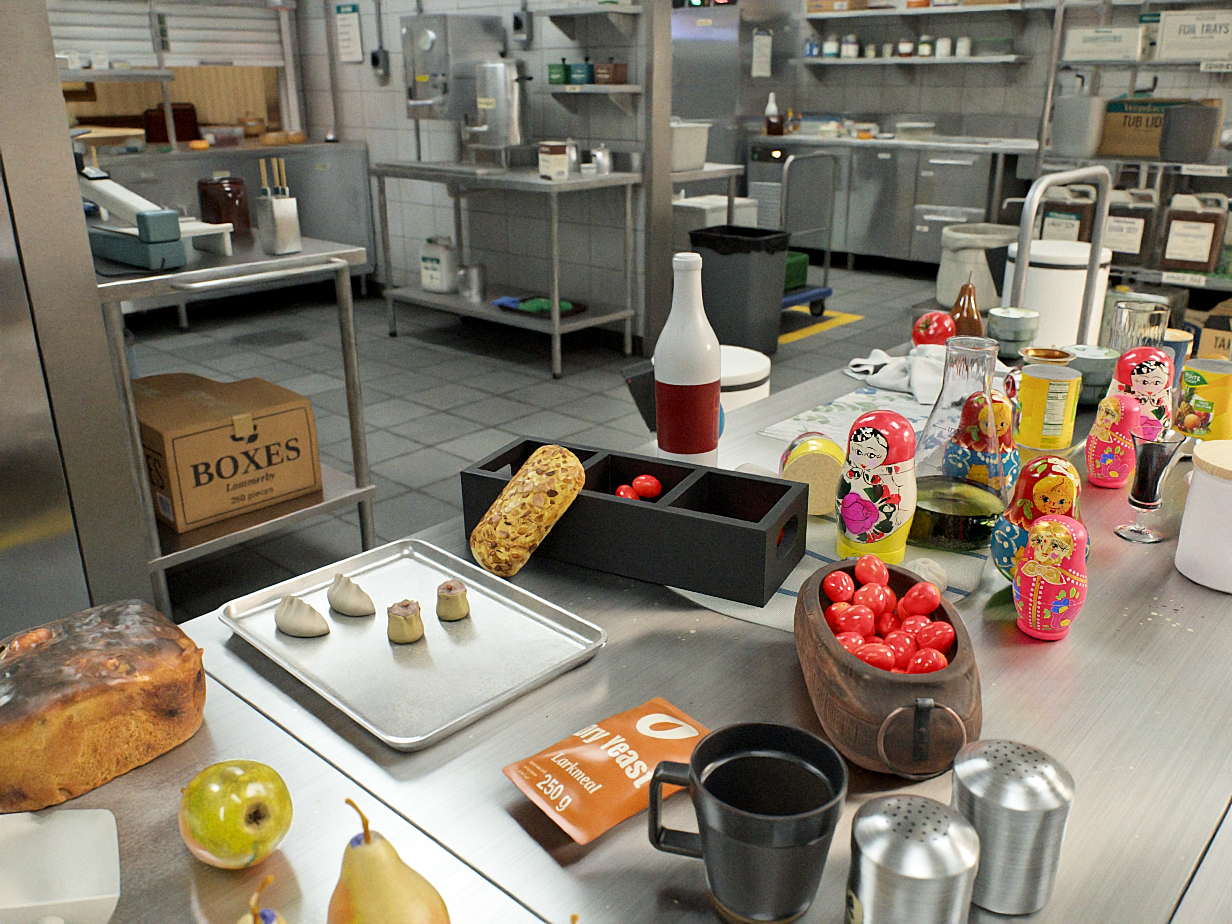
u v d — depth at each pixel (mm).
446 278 5226
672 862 674
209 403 2642
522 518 1034
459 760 776
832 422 1521
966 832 577
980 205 6379
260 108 7924
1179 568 1058
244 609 975
